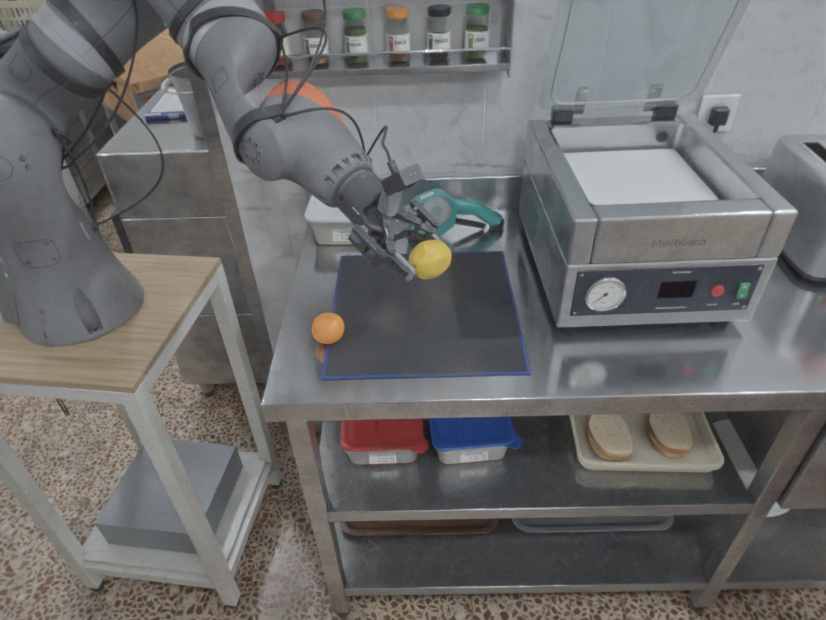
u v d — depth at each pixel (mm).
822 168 1166
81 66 932
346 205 843
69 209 1042
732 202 966
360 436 1302
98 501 1865
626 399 983
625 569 1473
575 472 1300
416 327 1128
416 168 795
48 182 982
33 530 1794
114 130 2469
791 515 1572
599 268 1001
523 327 1122
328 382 1026
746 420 1325
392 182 789
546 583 1453
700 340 1077
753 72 1287
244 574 1663
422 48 1256
